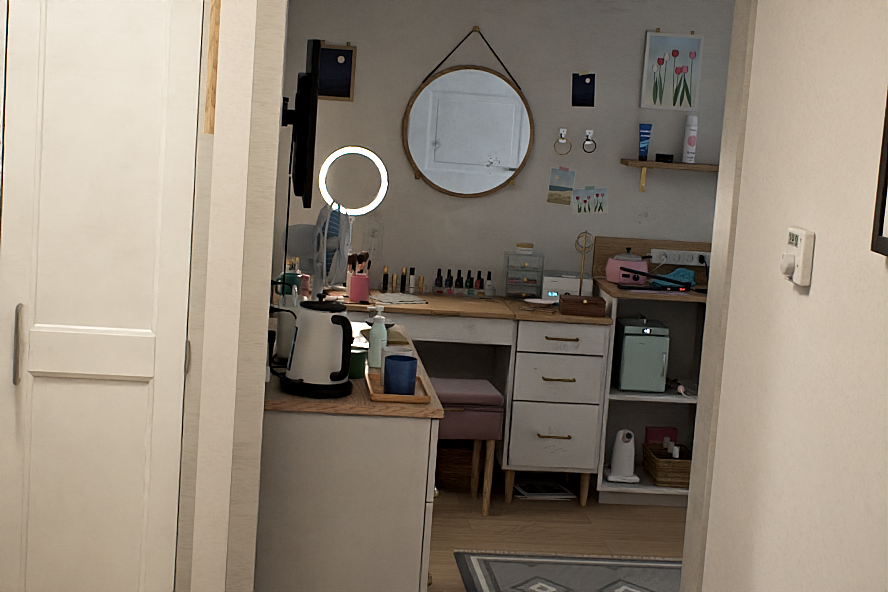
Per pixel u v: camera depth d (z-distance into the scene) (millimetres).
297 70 6895
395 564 4256
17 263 3602
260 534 4211
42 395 3657
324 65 6886
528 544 6197
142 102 3586
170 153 3600
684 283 6784
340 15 6880
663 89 7036
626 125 7060
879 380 2369
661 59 7017
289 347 4624
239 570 3131
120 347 3650
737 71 3133
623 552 6181
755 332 2970
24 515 3685
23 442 3660
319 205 6985
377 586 4260
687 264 7077
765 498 2860
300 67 6895
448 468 6883
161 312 3647
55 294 3628
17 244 3596
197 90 3586
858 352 2458
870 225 2438
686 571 3297
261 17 2988
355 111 6942
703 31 7034
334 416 4185
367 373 4476
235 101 3013
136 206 3617
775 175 2905
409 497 4234
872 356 2401
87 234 3616
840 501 2498
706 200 7141
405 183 7006
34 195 3586
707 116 7088
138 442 3692
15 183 3577
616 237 7069
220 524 3123
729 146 3159
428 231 7045
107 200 3609
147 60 3574
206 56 3577
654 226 7135
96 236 3618
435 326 6579
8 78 3544
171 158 3601
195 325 3659
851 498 2453
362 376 4511
